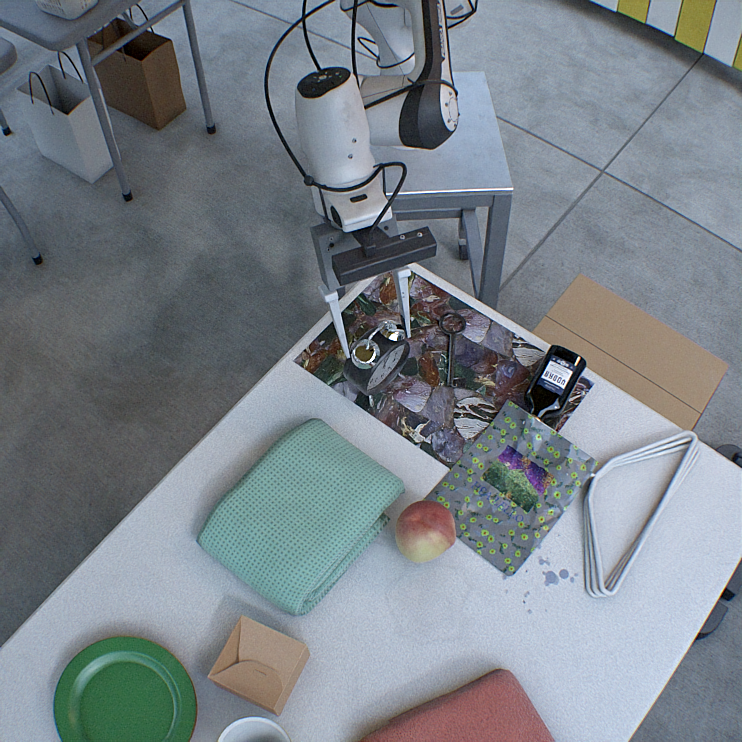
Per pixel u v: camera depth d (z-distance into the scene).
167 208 2.574
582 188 2.550
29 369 2.284
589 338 1.896
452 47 2.948
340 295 1.957
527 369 1.339
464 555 1.184
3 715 1.075
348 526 1.163
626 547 1.175
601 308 1.938
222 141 2.723
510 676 1.055
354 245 1.142
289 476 1.206
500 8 3.084
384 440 1.286
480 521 1.208
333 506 1.180
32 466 2.124
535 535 1.192
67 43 1.955
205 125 2.771
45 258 2.497
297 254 2.449
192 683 1.083
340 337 1.219
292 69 2.910
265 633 1.082
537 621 1.127
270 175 2.625
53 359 2.298
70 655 1.124
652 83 2.827
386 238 1.034
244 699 1.075
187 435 2.155
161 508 1.241
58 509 2.057
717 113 2.741
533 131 2.692
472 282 2.147
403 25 1.517
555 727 1.046
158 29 3.107
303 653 1.073
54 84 2.630
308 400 1.328
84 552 1.995
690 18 2.701
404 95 1.053
